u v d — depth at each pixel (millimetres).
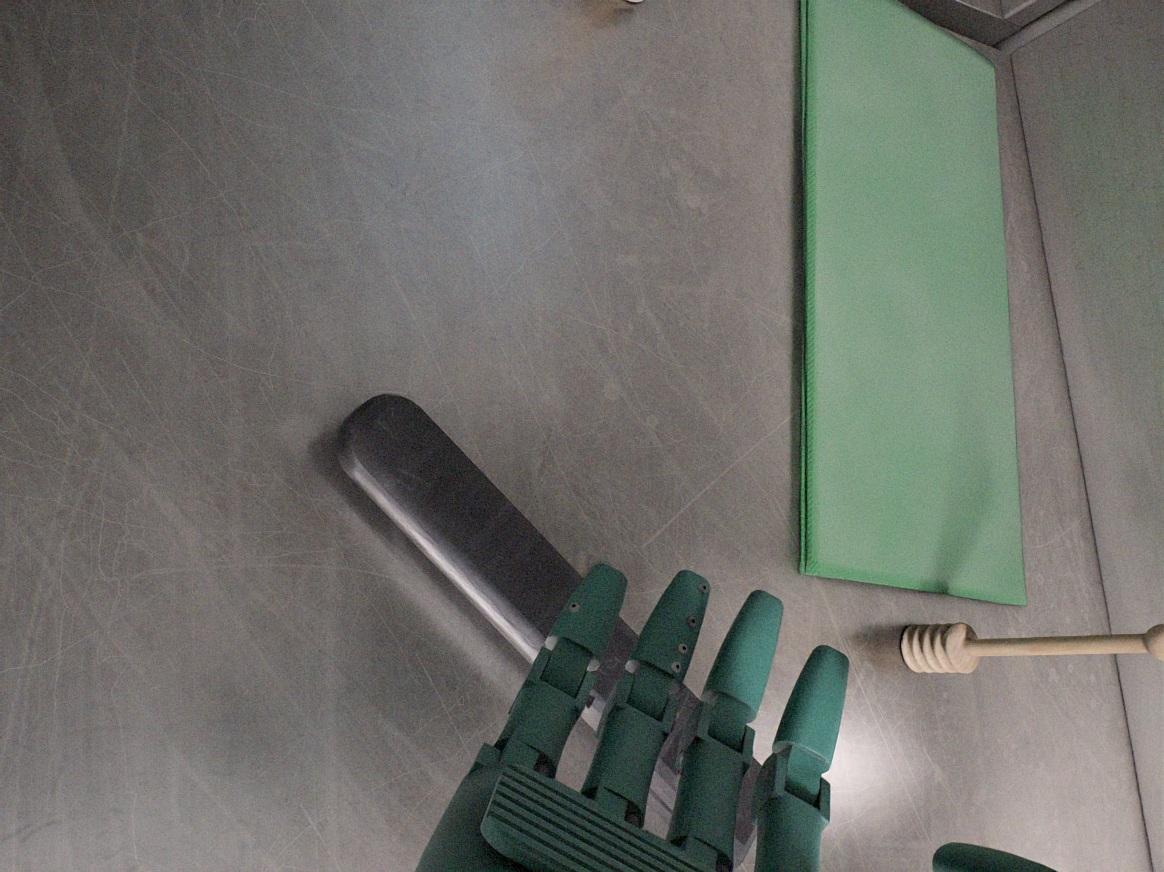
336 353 292
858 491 401
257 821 255
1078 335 512
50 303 251
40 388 246
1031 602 462
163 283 267
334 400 288
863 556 395
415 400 303
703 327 377
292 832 259
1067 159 519
